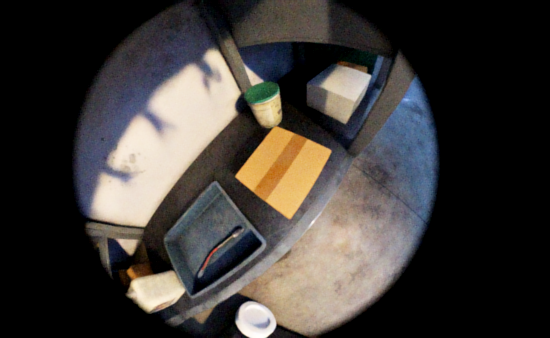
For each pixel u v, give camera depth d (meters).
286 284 0.398
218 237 0.391
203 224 0.434
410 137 0.424
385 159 0.469
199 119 0.551
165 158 0.520
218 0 0.182
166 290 0.245
